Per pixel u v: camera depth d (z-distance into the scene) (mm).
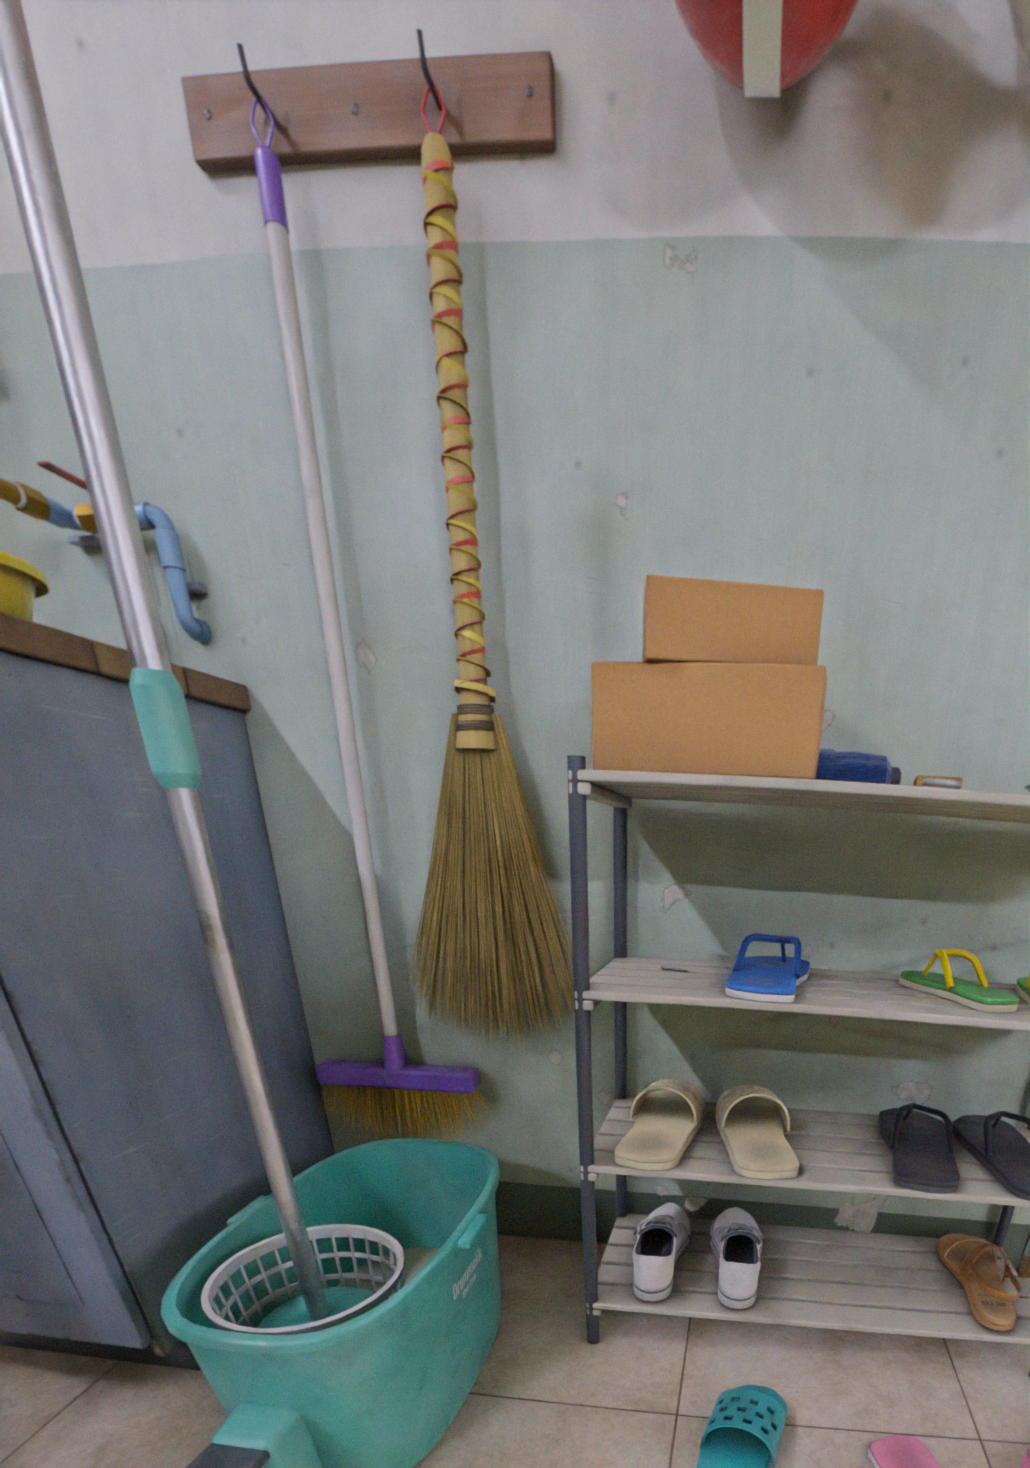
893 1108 1034
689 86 564
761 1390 889
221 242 637
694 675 603
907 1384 935
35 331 678
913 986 845
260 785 900
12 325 677
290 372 655
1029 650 759
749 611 582
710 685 605
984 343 635
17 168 319
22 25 301
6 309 670
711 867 910
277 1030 993
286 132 586
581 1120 811
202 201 622
